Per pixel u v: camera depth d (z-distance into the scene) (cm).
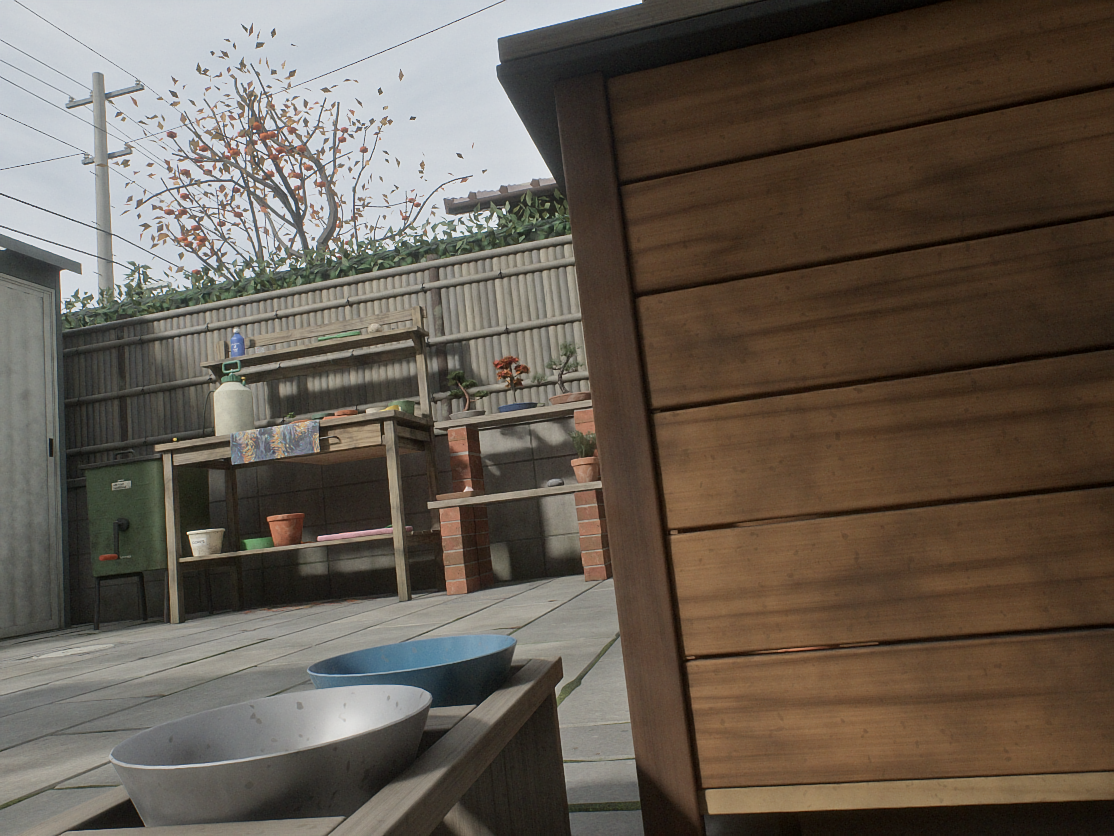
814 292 58.0
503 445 421.6
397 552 355.5
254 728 44.7
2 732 143.9
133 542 396.2
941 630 53.8
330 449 368.7
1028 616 52.7
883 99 58.4
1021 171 55.8
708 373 59.0
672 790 55.6
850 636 55.0
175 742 41.5
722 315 59.3
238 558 426.4
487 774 62.9
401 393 440.6
